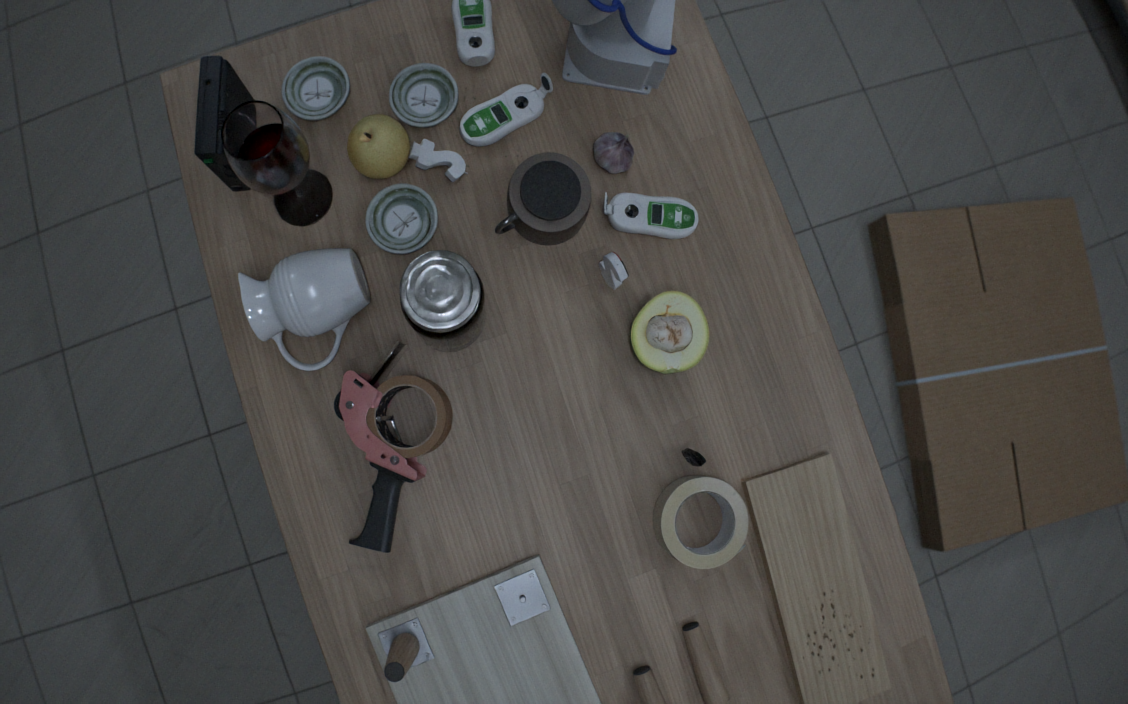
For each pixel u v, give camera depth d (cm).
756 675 93.7
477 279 80.5
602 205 100.9
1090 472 181.4
